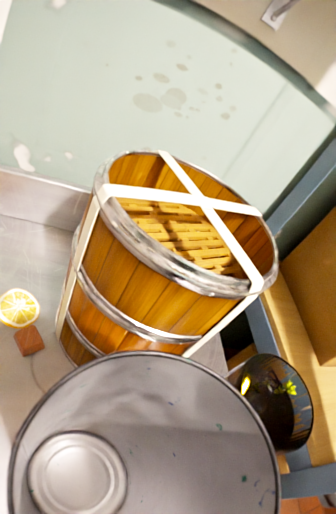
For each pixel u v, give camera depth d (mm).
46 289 320
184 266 151
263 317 417
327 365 375
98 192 163
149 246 151
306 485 257
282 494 282
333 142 333
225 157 372
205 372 110
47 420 115
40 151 326
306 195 374
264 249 238
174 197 189
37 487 179
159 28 228
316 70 269
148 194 175
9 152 316
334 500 1029
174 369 113
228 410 114
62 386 81
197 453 137
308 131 343
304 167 393
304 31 229
